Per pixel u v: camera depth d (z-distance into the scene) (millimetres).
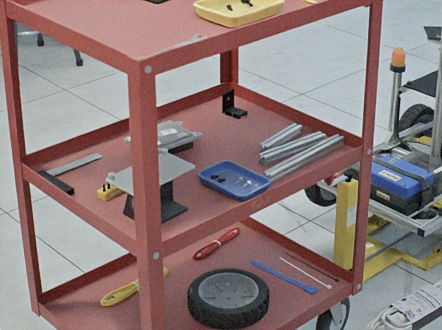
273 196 1685
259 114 2031
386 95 3349
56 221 2537
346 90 3384
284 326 1837
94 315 1891
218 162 1787
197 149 1877
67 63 3575
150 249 1494
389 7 4243
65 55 3650
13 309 2167
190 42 1504
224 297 1926
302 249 2099
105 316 1890
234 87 2114
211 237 2175
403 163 2337
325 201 2492
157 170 1453
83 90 3345
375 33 1752
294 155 1861
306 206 2640
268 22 1537
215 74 3498
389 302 2230
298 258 2102
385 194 2278
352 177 2181
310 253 2082
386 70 3562
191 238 1561
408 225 2203
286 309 1927
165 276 2027
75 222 2535
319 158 1851
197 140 1913
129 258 2060
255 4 1682
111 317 1887
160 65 1396
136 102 1392
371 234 2510
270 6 1612
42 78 3438
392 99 2539
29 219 1830
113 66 1417
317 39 3851
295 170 1800
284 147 1857
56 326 1843
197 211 1660
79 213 1629
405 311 2125
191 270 2051
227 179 1762
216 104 2074
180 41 1518
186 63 1433
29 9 1563
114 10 1653
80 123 3099
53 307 1910
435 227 2195
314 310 1896
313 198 2465
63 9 1656
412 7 4250
